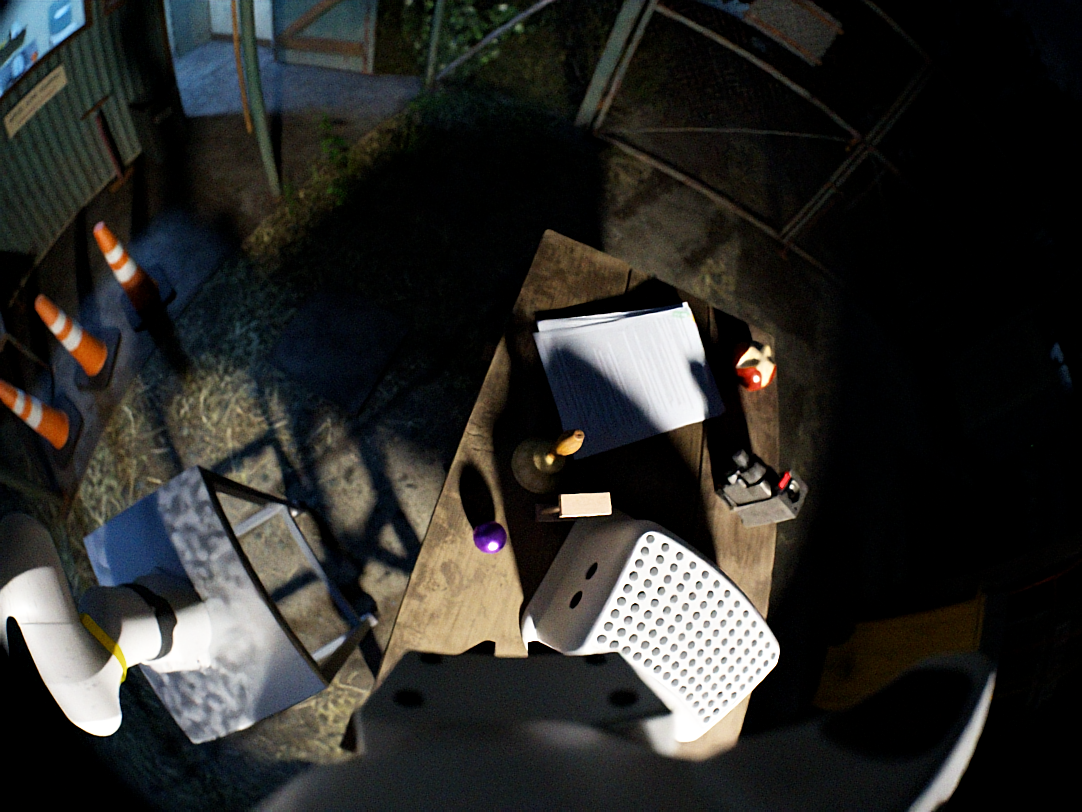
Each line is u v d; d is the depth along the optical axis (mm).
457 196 1882
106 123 1002
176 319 1116
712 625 349
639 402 618
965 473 2170
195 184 1436
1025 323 1558
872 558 1475
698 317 779
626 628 331
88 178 1037
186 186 1411
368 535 1037
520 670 77
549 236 769
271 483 1004
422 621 376
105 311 966
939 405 2311
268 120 1814
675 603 357
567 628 341
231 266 1319
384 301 1477
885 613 1155
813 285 2539
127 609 179
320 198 1639
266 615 386
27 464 453
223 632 335
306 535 965
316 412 1179
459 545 443
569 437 408
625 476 558
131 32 815
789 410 1815
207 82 1871
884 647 830
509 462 522
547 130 2469
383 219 1684
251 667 323
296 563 906
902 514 1696
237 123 1734
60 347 773
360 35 2040
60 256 907
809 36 1479
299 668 358
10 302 596
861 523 1578
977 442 1904
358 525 1042
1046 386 1218
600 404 597
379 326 1409
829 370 2103
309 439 1125
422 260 1628
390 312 1453
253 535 894
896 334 2667
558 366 611
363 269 1520
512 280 1717
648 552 383
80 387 777
